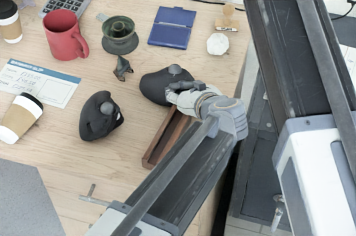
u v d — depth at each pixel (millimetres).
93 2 1422
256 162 1257
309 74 534
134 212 579
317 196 461
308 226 466
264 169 1272
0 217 1856
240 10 1397
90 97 1186
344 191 462
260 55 608
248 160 1258
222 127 857
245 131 937
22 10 1405
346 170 470
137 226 604
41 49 1325
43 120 1200
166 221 634
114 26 1305
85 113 1154
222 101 941
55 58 1307
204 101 980
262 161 1246
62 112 1212
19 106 1145
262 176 1300
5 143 1165
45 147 1158
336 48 551
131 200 653
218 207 1871
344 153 479
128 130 1182
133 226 568
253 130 1155
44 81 1264
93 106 1148
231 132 867
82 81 1265
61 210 1406
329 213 453
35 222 1844
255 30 620
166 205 657
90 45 1332
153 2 1421
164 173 652
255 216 1482
